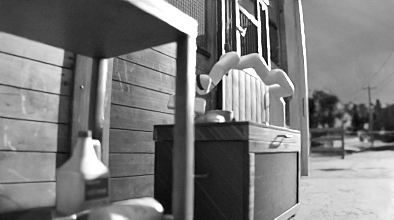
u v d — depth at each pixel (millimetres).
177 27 844
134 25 824
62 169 888
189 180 850
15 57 1139
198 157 1309
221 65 1702
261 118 3266
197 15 5339
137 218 737
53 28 824
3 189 1058
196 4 5366
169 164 1391
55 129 1293
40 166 1214
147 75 1856
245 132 1193
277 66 4156
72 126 1351
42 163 1224
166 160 1403
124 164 1644
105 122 1524
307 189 3022
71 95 1374
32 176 1176
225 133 1241
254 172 1235
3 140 1079
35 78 1219
